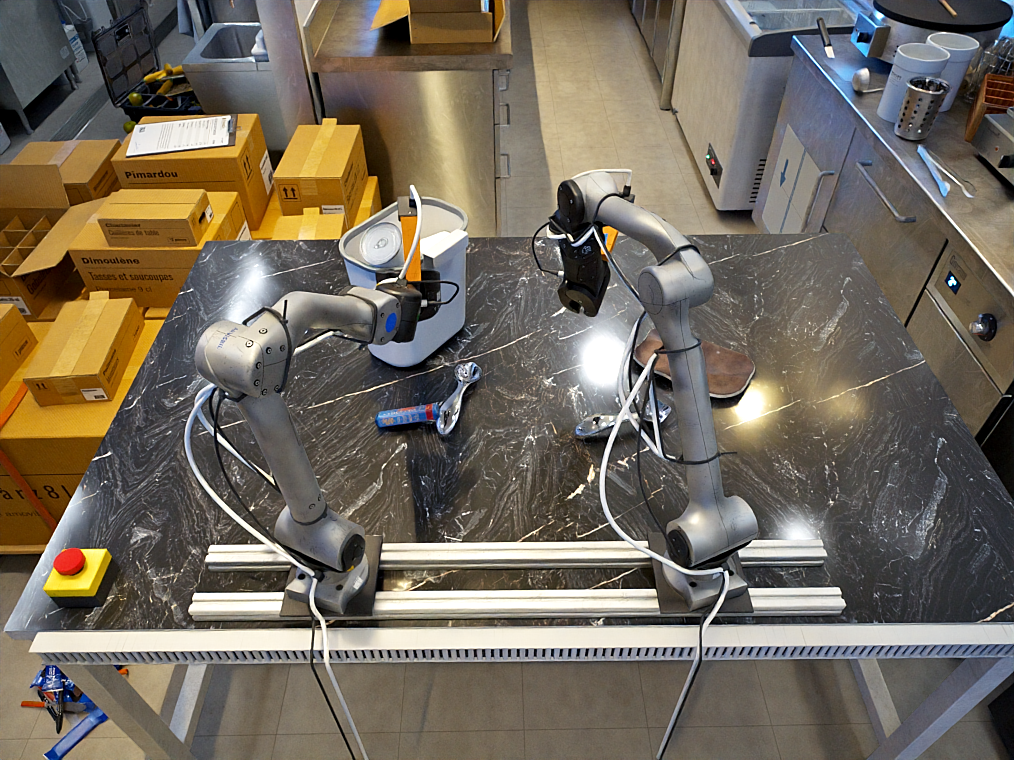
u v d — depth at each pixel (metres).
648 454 1.278
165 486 1.241
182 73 4.372
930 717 1.349
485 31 2.519
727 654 1.048
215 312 1.582
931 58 2.008
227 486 1.239
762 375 1.418
